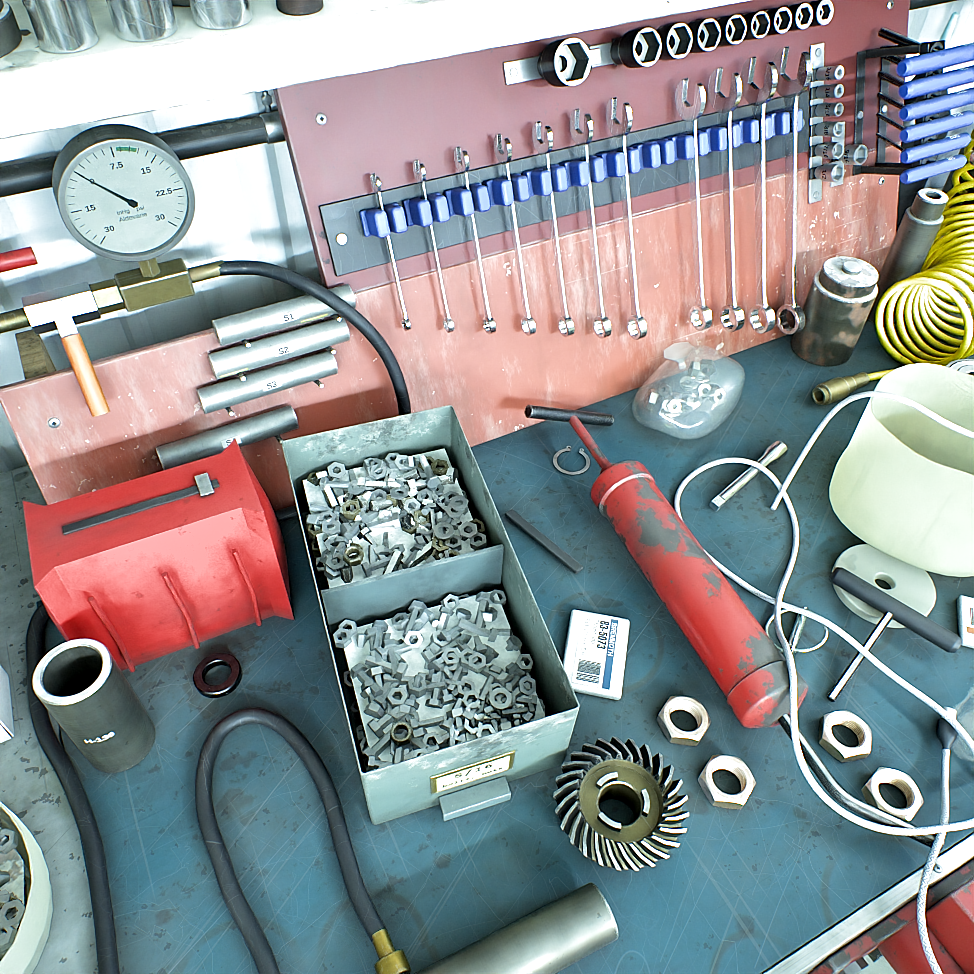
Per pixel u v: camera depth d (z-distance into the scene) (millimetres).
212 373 711
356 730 620
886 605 693
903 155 850
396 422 708
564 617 709
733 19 764
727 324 911
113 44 459
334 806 585
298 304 703
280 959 530
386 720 590
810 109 878
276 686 661
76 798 587
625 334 882
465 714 591
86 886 561
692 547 692
